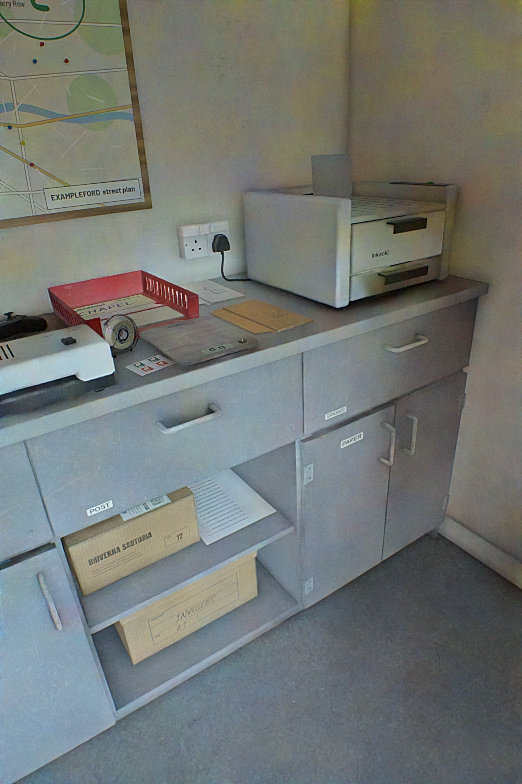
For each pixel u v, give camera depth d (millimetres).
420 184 1264
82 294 1281
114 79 1138
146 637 1226
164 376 868
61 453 814
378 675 1277
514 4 1049
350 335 1071
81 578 1069
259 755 1118
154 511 1120
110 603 1073
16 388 741
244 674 1302
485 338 1370
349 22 1432
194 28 1208
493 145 1191
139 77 1181
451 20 1179
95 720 1078
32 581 867
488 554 1565
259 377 991
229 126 1350
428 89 1289
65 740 1049
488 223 1263
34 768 1028
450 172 1310
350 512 1334
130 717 1211
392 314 1123
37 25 1018
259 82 1351
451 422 1461
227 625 1330
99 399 803
